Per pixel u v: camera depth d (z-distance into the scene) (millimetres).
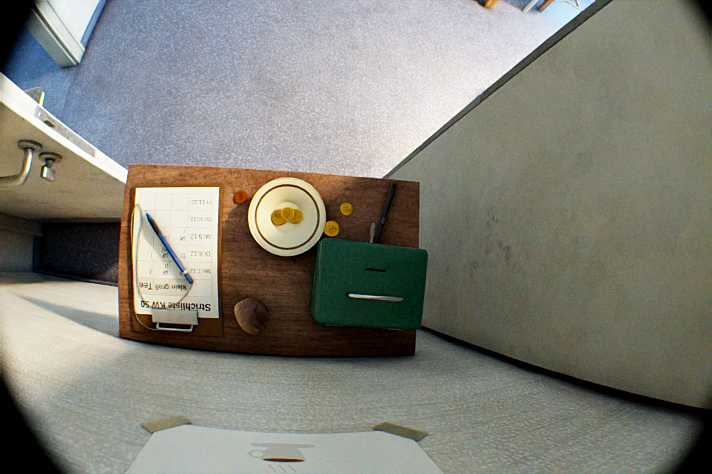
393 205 599
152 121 1393
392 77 1684
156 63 1419
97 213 1047
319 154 1556
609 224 320
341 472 200
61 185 627
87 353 347
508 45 1905
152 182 511
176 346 498
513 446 227
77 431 162
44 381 215
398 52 1712
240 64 1518
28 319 396
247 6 1559
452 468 205
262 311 510
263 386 377
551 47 405
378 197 595
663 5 207
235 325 518
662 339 230
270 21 1577
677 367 204
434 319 755
